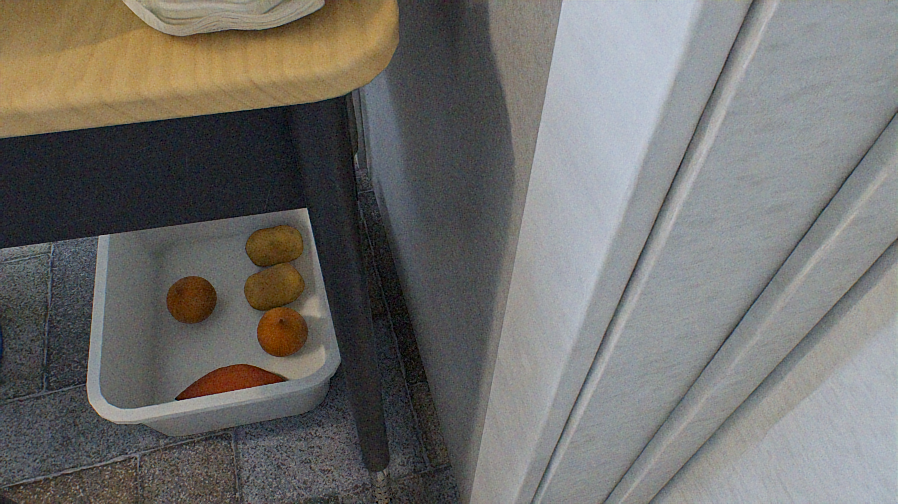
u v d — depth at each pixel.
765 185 0.226
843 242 0.249
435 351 0.885
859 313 0.291
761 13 0.167
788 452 0.360
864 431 0.302
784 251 0.271
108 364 0.907
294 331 1.024
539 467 0.448
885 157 0.218
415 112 0.661
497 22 0.364
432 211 0.685
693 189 0.216
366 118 1.111
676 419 0.400
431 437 0.997
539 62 0.317
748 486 0.405
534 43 0.318
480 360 0.604
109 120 0.300
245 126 0.364
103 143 0.355
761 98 0.188
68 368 1.044
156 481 0.953
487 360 0.575
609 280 0.264
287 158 0.389
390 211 1.054
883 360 0.283
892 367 0.279
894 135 0.213
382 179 1.069
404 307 1.116
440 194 0.624
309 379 0.881
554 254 0.303
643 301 0.273
